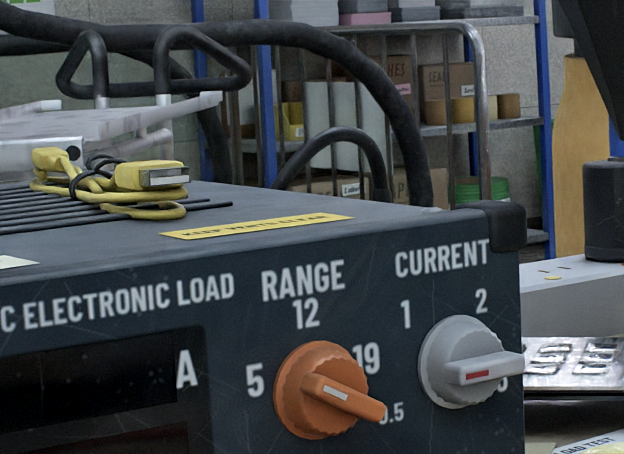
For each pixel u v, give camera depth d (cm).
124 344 37.4
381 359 41.4
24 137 226.2
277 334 39.7
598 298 75.0
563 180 215.4
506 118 641.8
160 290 37.8
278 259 39.5
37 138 212.9
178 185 46.8
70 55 299.0
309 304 40.1
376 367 41.3
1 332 35.8
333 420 39.6
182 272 38.1
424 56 675.0
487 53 692.7
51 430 36.6
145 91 307.4
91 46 290.8
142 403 37.8
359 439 41.2
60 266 37.1
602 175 77.3
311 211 46.4
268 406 39.7
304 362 39.5
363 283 40.9
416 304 41.9
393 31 420.1
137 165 46.4
